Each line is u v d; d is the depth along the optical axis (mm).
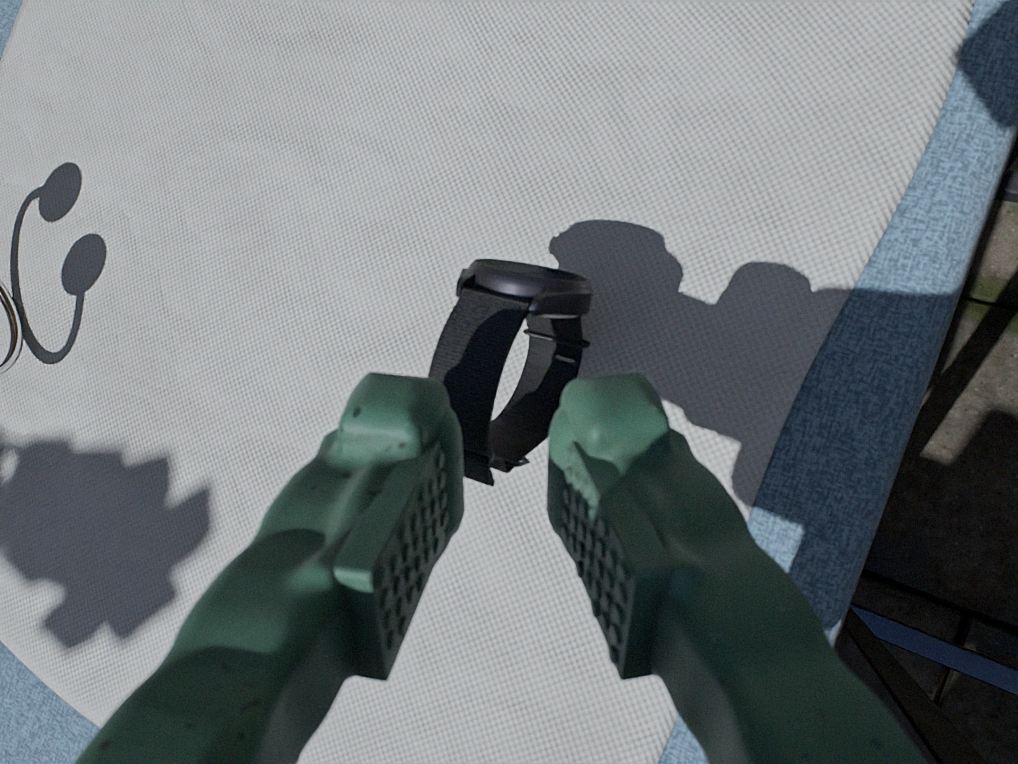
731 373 171
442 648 187
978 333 928
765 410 167
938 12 167
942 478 920
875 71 170
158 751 68
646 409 107
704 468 107
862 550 163
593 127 193
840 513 161
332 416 208
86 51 264
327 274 215
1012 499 892
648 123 188
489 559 186
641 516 95
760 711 72
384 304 207
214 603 84
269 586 86
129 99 253
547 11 202
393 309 206
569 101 196
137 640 221
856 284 166
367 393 108
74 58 265
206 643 80
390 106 216
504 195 199
